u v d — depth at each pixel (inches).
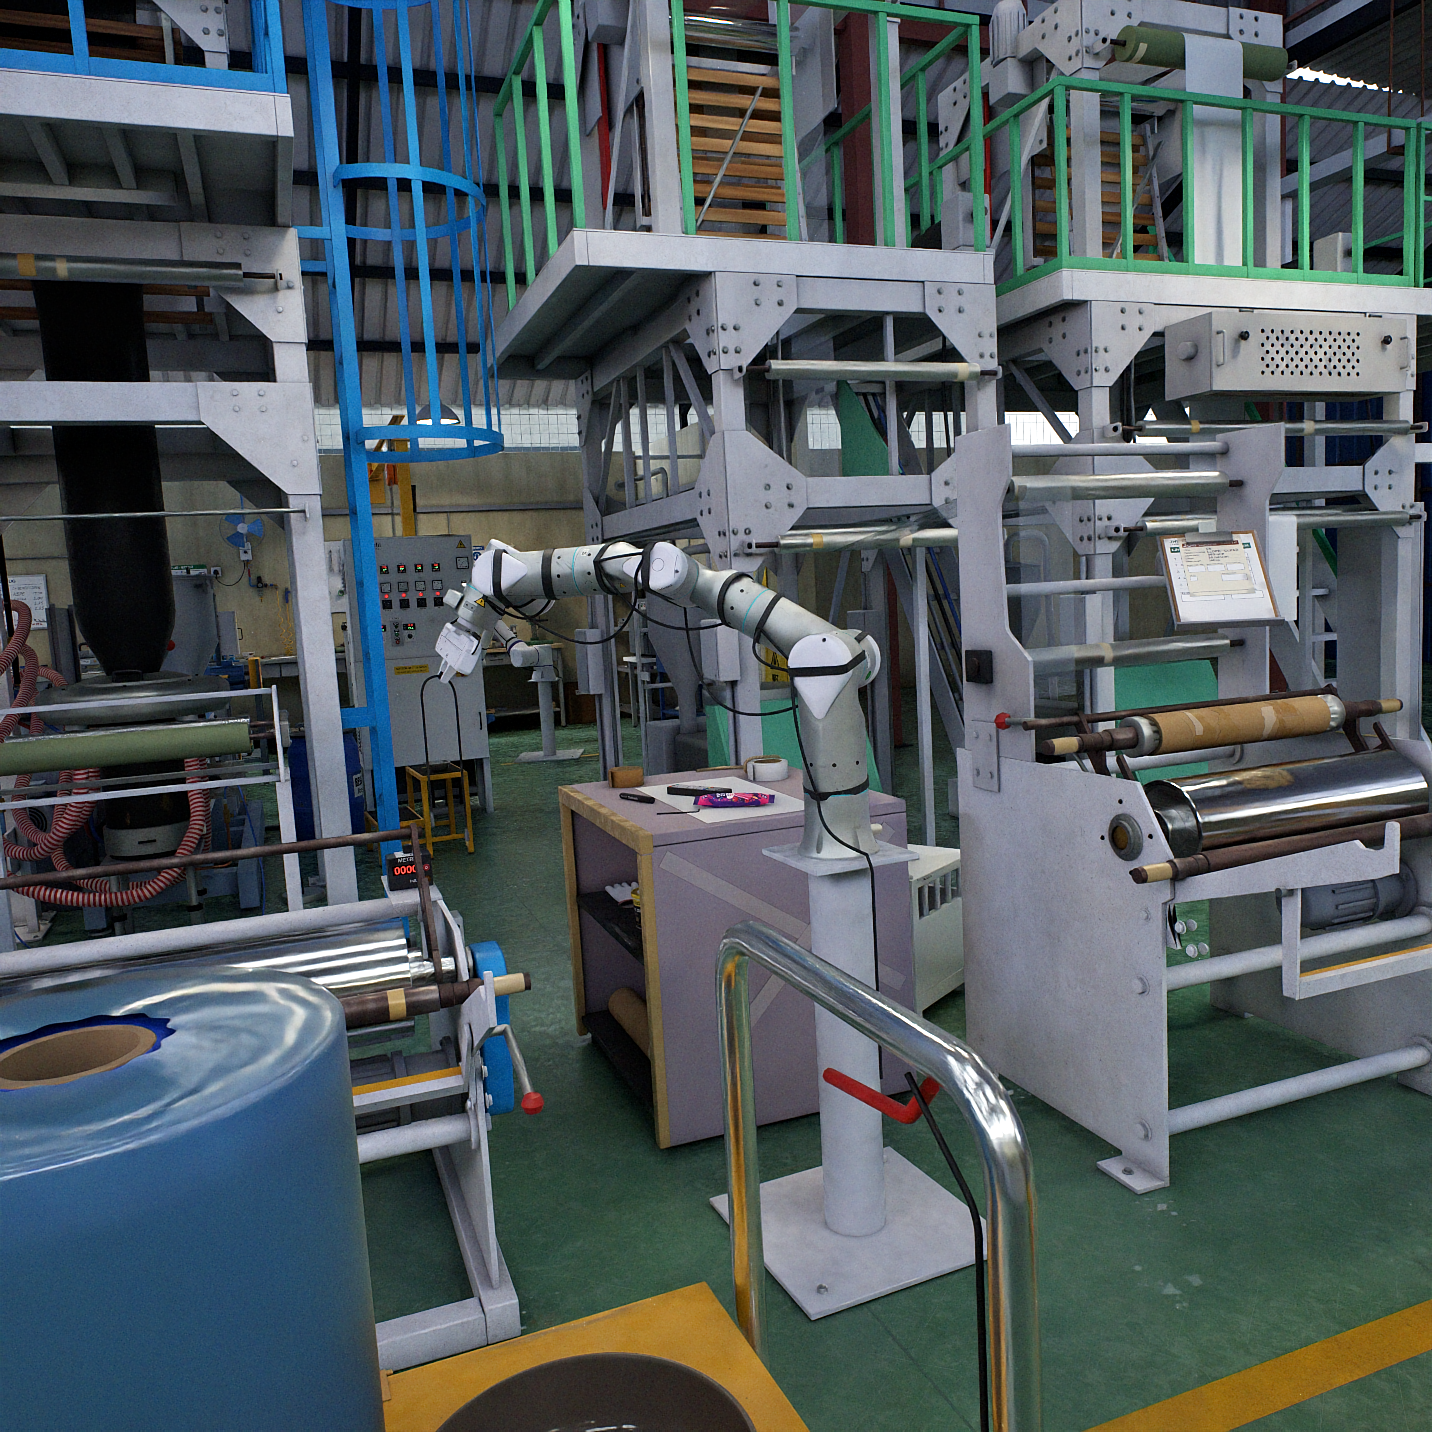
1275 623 105.73
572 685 468.45
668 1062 103.52
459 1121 80.44
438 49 173.42
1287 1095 100.39
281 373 147.27
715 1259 87.77
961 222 158.95
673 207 151.74
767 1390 38.60
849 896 85.67
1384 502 185.65
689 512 159.13
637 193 171.37
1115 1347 75.26
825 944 86.59
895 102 161.87
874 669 88.13
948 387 233.94
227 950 77.57
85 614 163.50
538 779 329.43
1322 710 105.92
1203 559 112.32
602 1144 107.28
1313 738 115.99
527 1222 94.54
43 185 135.19
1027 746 106.19
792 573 223.41
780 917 106.27
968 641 113.65
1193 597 109.51
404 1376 40.35
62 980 73.64
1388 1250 84.01
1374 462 184.11
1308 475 179.89
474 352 432.26
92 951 93.25
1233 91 175.38
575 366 206.30
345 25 301.54
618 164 365.10
